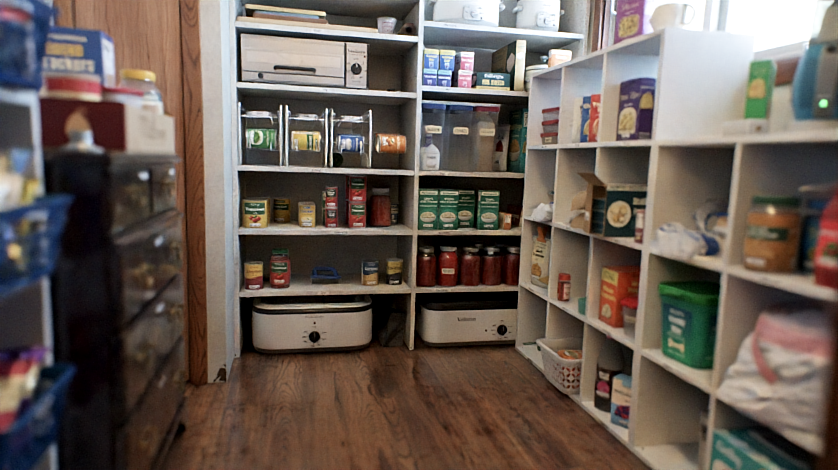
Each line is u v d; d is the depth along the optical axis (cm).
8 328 102.4
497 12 251.1
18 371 96.3
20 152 94.1
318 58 232.1
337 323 246.0
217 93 199.4
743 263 130.4
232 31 221.6
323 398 201.2
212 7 195.5
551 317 227.6
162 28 193.1
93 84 119.4
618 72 187.5
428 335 257.8
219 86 199.2
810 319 121.4
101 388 111.1
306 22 230.8
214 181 203.1
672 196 162.2
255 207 234.1
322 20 232.1
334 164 260.9
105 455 113.0
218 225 205.4
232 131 226.4
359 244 281.9
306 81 232.6
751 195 132.8
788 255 124.3
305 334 243.6
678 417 172.9
